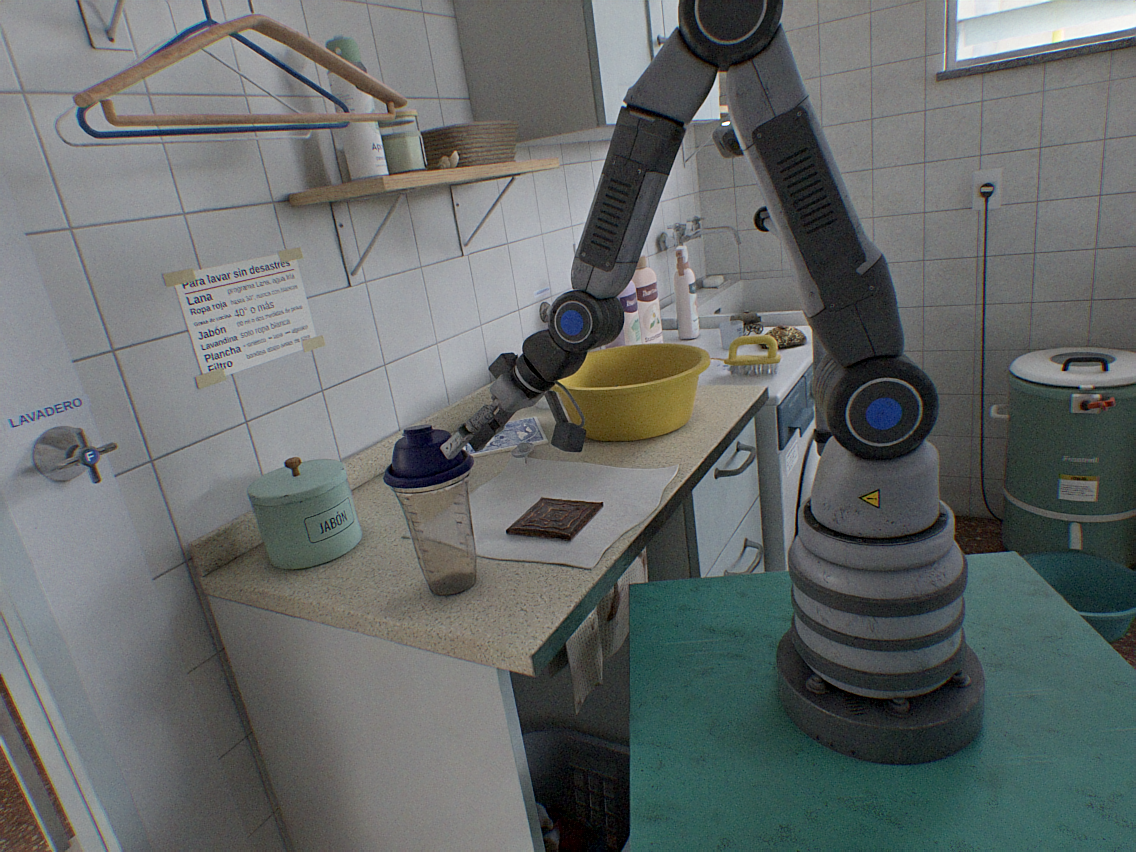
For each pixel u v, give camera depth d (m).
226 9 1.039
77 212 0.882
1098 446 1.965
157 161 0.963
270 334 1.119
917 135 2.257
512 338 1.674
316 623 0.910
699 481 1.130
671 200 2.433
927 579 0.675
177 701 1.014
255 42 1.080
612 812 1.564
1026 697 0.766
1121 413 1.927
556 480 1.146
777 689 0.832
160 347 0.975
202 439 1.032
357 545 1.032
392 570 0.946
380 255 1.312
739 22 0.573
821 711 0.732
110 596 0.932
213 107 1.027
